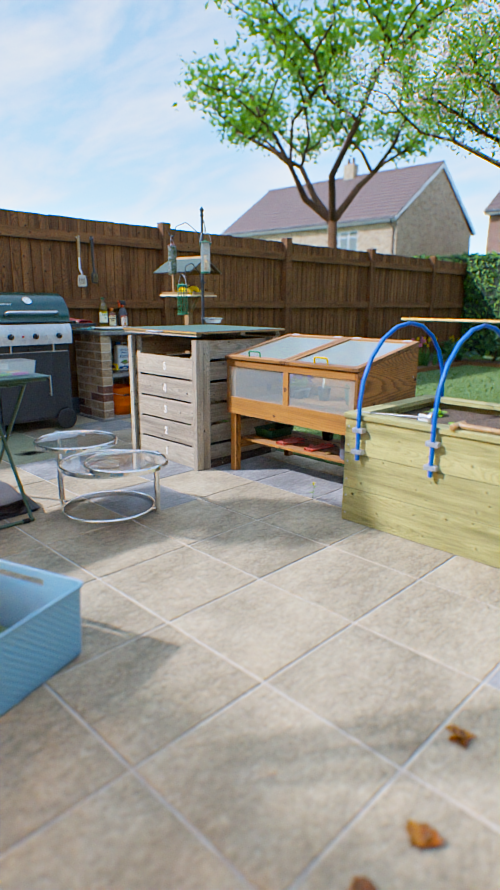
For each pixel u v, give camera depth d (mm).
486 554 2515
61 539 2759
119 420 5500
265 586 2318
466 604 2194
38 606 1912
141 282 6133
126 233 5908
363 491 2923
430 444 2576
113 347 5794
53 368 4962
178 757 1447
